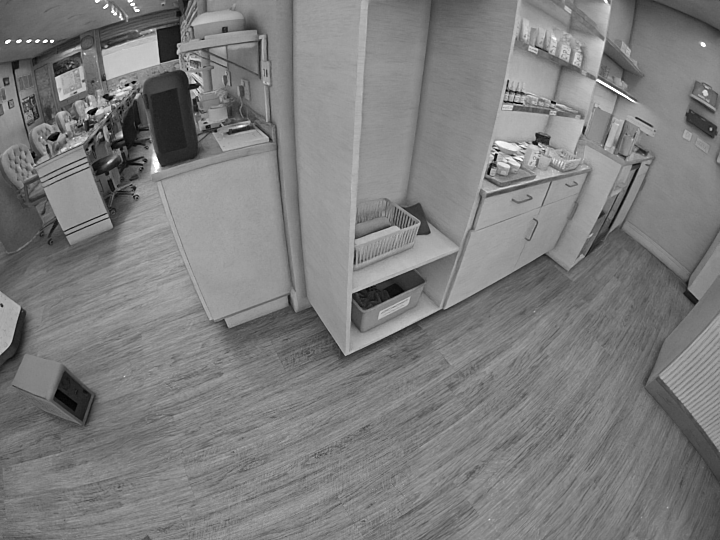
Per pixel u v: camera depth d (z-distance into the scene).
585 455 0.974
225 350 1.336
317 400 1.197
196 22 0.695
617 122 1.768
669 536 0.529
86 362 1.159
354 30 0.496
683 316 1.594
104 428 0.944
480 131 0.917
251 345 1.370
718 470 0.629
